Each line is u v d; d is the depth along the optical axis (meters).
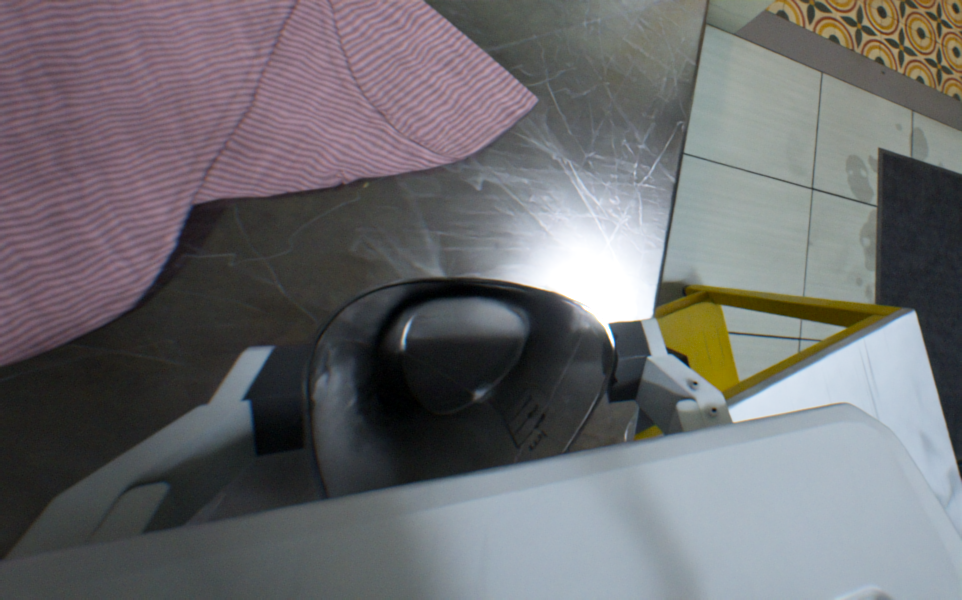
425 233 0.184
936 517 0.104
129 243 0.139
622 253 0.222
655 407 0.136
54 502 0.075
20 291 0.130
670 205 0.239
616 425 0.206
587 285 0.211
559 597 0.075
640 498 0.092
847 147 1.417
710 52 1.234
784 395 0.444
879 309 0.581
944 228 1.562
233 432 0.096
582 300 0.209
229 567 0.068
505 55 0.213
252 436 0.101
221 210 0.157
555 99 0.220
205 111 0.152
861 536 0.096
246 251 0.158
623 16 0.246
